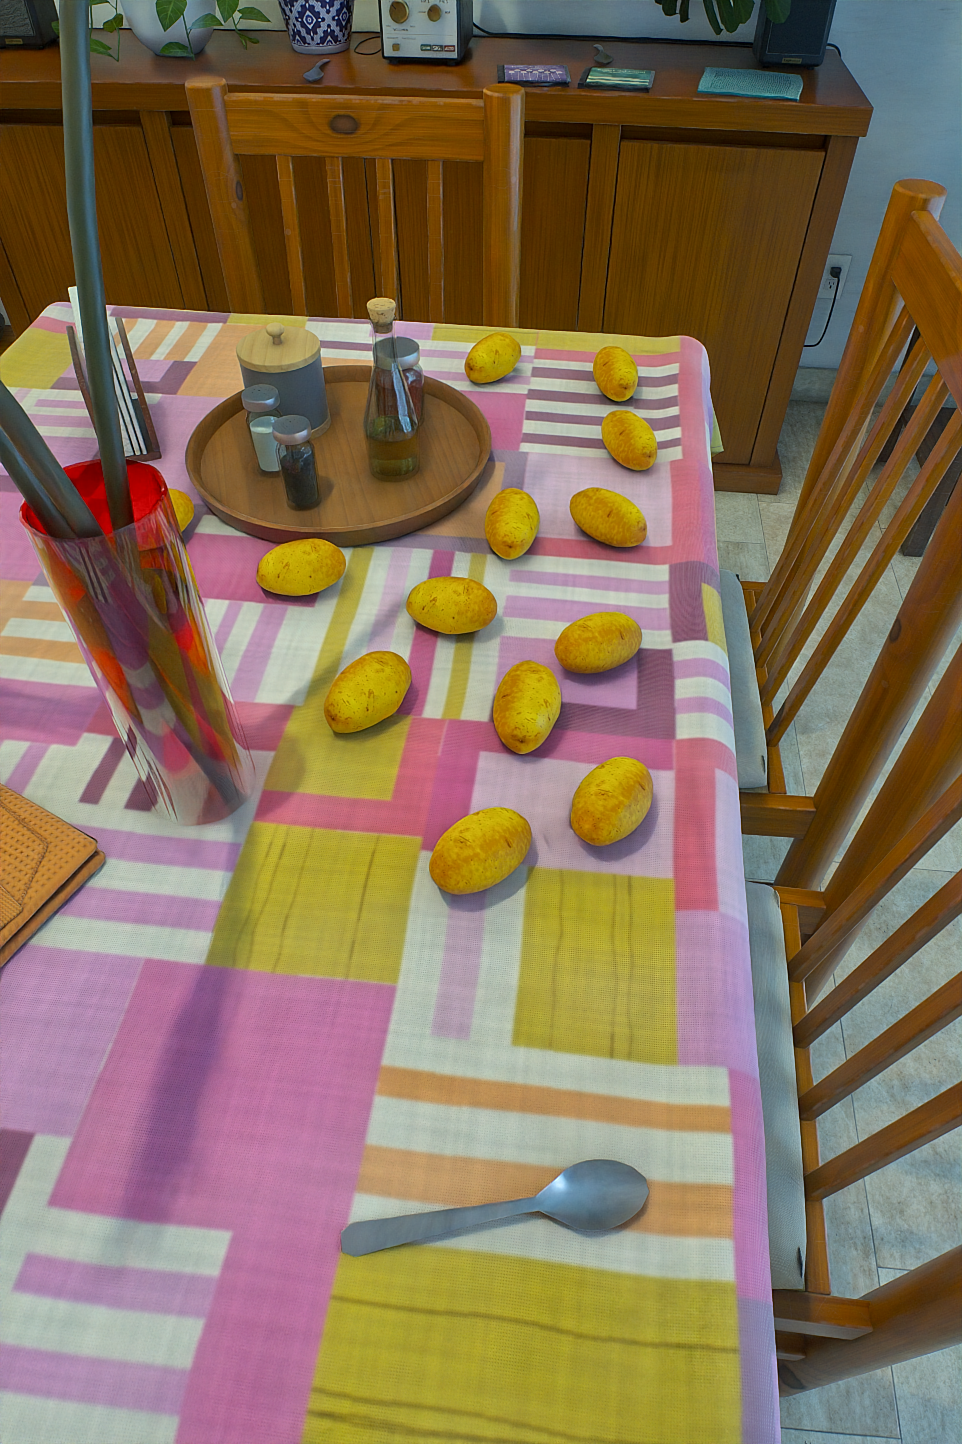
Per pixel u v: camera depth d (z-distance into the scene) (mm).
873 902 852
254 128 1282
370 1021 628
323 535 949
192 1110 587
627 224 1919
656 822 740
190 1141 575
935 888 1579
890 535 949
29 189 1979
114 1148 571
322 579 893
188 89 1242
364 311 2122
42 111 1906
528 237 1960
